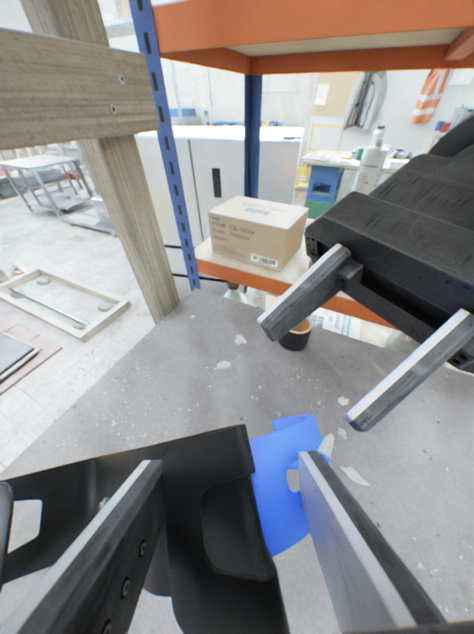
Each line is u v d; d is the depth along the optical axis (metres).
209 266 0.546
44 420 1.085
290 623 0.191
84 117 0.221
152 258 0.388
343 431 0.304
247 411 0.325
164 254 0.412
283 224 0.449
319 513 0.063
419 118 2.799
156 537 0.070
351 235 0.105
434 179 0.103
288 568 0.215
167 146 0.393
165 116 0.361
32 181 2.789
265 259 0.506
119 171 0.289
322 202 2.390
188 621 0.057
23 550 0.117
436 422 0.313
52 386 1.216
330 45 0.437
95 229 2.723
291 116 3.410
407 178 0.108
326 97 3.097
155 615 0.194
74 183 4.296
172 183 0.438
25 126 0.186
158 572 0.078
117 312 1.592
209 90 3.635
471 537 0.229
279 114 3.458
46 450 0.288
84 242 2.470
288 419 0.168
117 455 0.116
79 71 0.206
